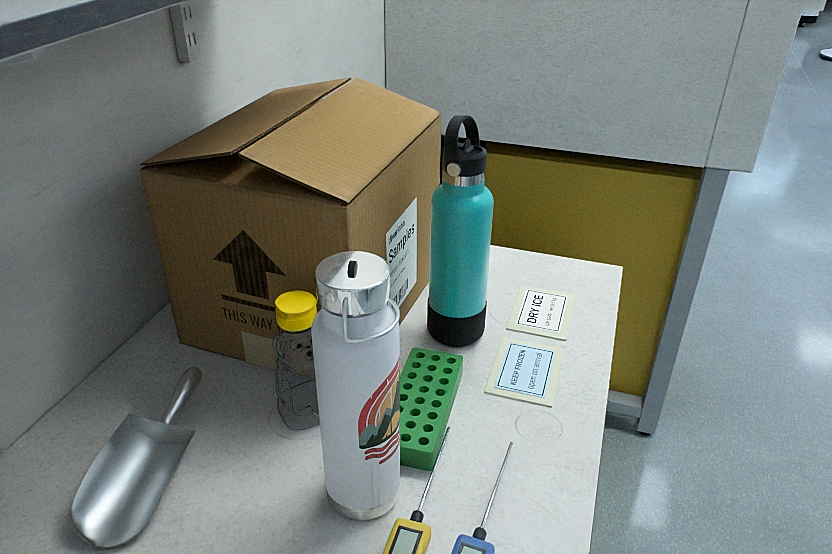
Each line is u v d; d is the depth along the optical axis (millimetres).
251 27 1026
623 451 1916
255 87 1066
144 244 874
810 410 2065
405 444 689
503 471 697
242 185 700
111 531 629
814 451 1926
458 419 758
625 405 1920
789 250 2876
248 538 627
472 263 795
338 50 1340
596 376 822
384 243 780
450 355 808
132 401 777
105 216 797
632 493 1793
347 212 666
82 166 749
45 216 712
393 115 837
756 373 2206
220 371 822
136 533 622
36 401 746
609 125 1517
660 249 1716
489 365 837
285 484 679
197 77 919
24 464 698
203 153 701
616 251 1756
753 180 3470
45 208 710
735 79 1391
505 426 750
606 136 1532
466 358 848
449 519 647
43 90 682
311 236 695
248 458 707
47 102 689
